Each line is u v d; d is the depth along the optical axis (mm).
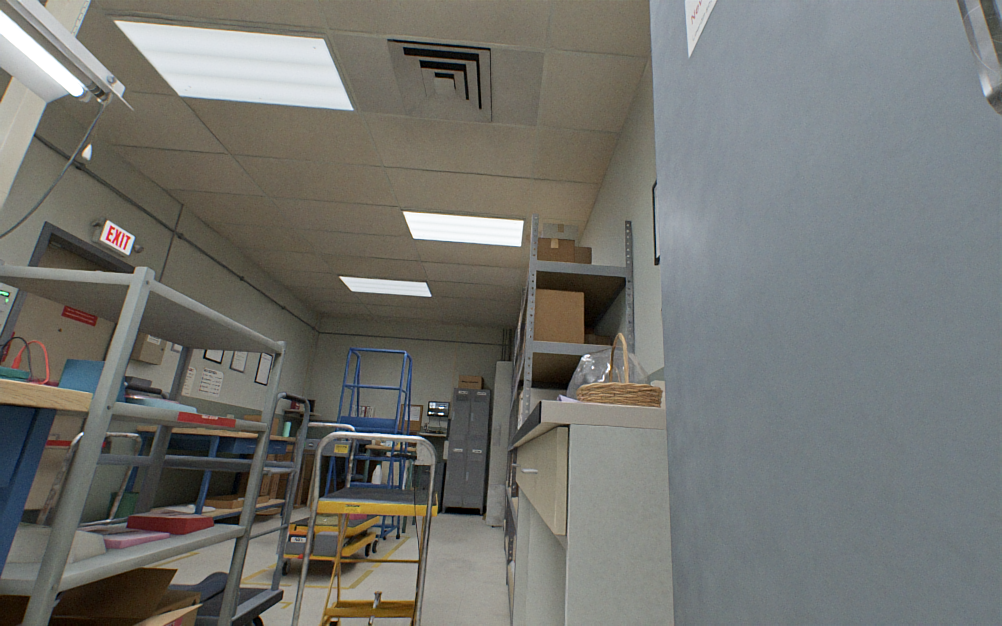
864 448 287
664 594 628
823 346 330
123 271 3837
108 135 3450
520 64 2603
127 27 2503
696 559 514
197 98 2983
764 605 381
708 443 502
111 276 1165
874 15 302
